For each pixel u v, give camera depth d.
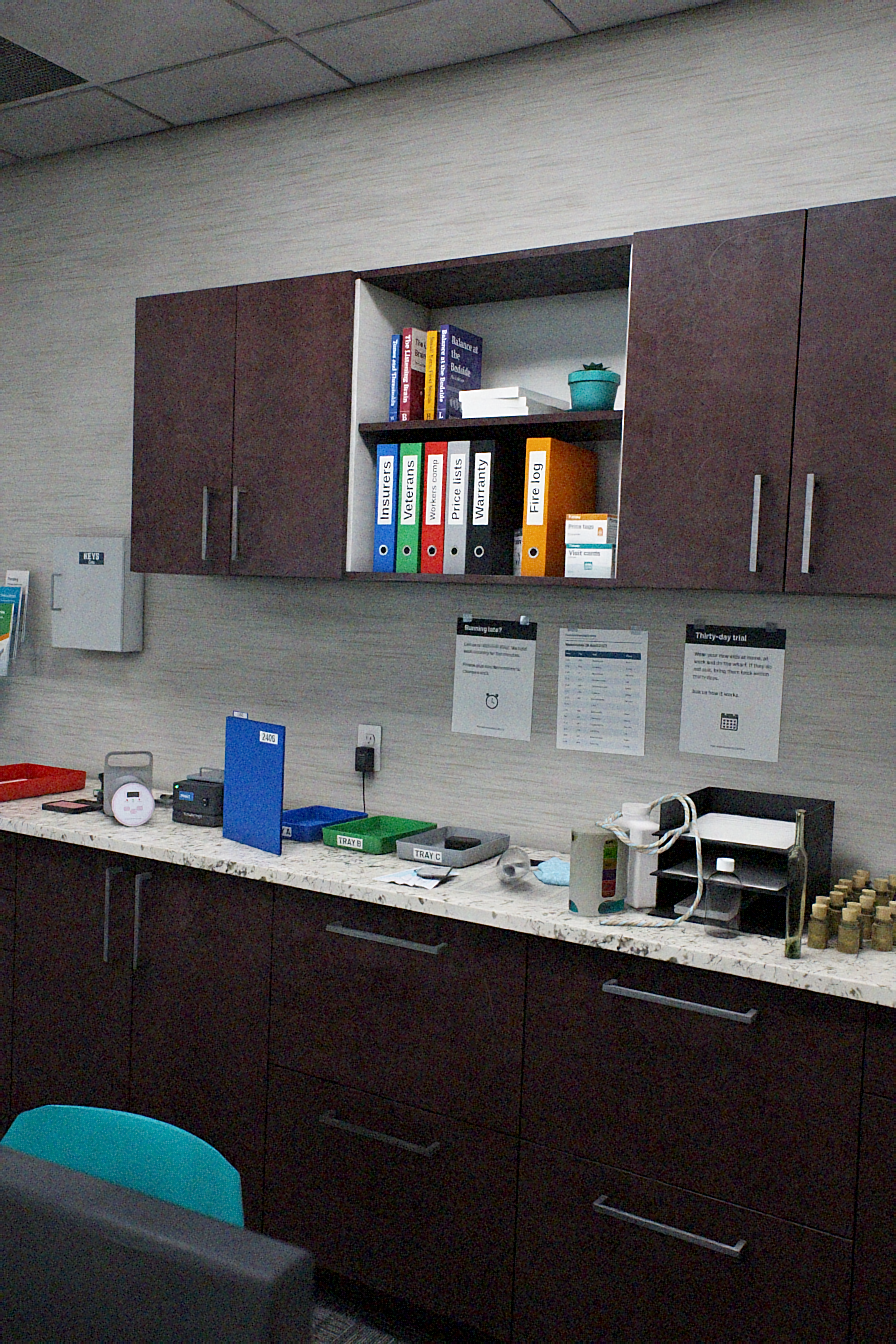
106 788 3.010
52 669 3.677
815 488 2.157
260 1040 2.569
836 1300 1.956
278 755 2.637
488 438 2.737
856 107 2.414
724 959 2.013
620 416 2.379
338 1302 2.556
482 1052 2.285
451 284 2.691
